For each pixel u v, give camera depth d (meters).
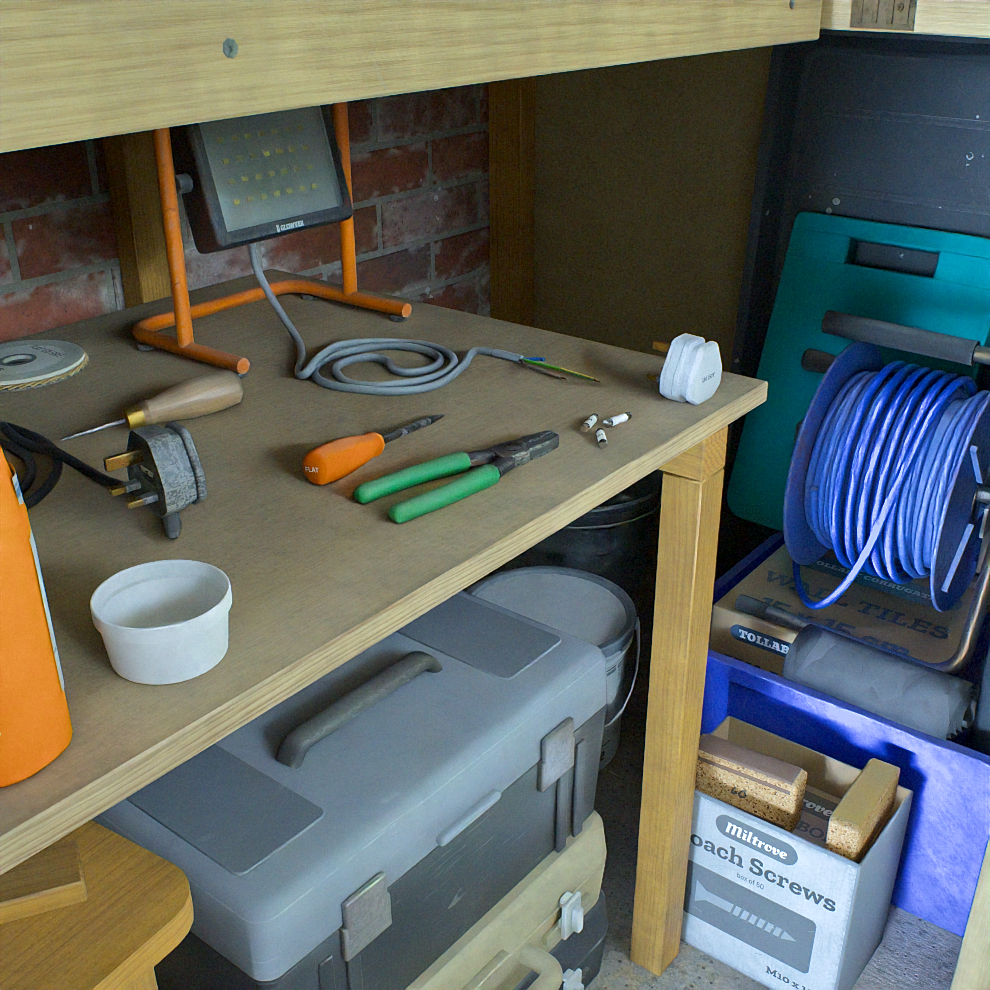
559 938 1.028
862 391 1.153
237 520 0.713
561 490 0.749
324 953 0.758
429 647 0.973
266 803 0.792
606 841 1.303
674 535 0.925
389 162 1.609
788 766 1.076
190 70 0.416
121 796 0.502
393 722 0.879
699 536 0.914
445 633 0.989
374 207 1.613
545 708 0.911
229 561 0.665
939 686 1.081
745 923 1.102
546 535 0.725
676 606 0.949
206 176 0.930
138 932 0.605
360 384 0.918
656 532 1.871
